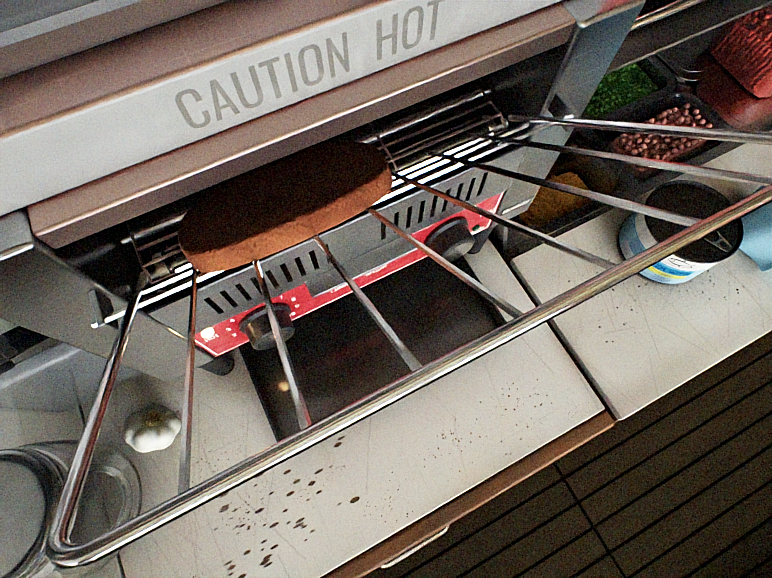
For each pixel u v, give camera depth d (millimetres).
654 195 478
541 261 518
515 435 446
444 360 110
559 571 1175
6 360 307
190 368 146
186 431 119
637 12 238
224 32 173
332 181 240
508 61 228
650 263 121
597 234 532
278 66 182
